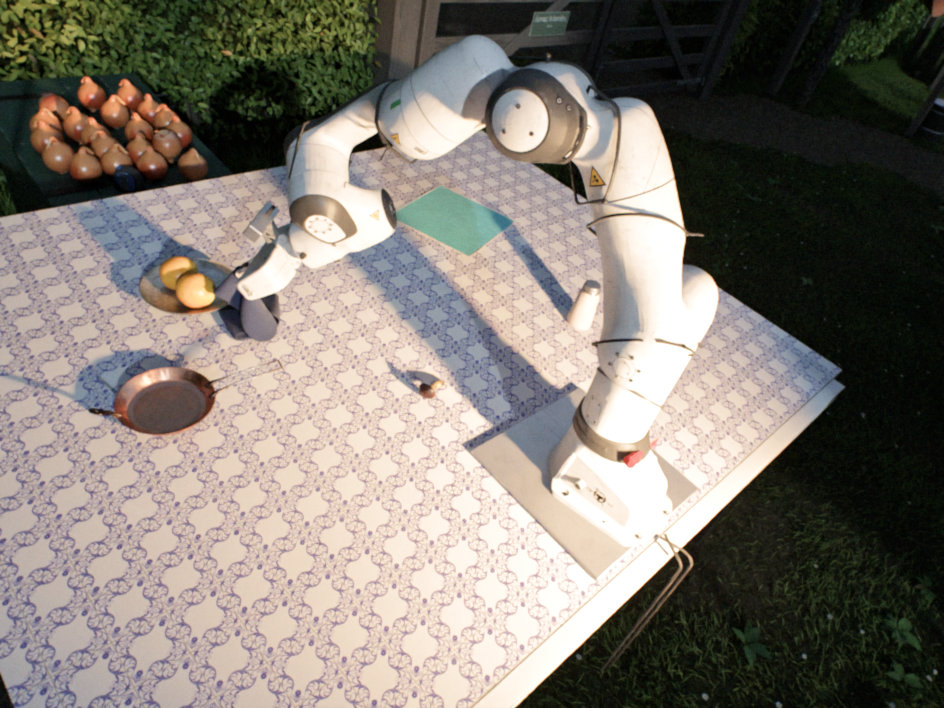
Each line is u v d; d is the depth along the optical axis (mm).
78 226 1334
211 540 897
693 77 5135
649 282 808
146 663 768
